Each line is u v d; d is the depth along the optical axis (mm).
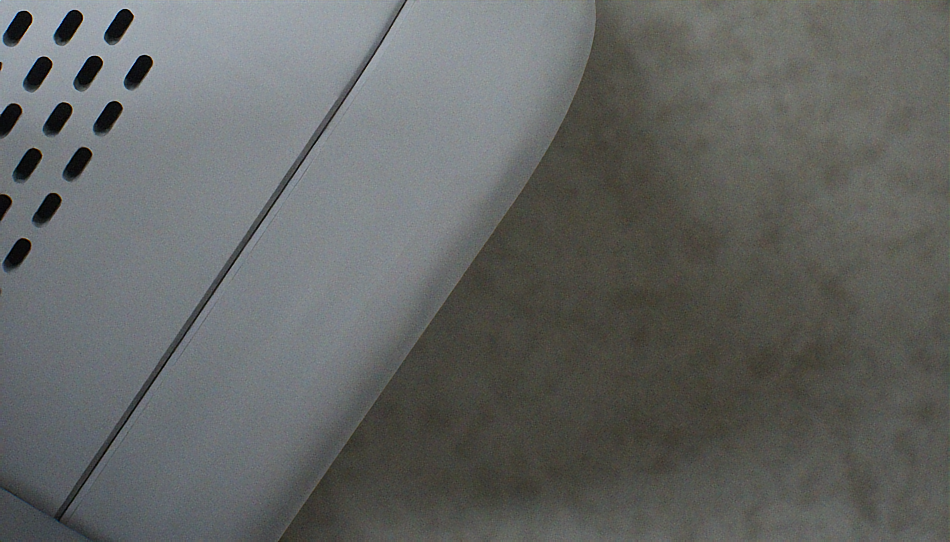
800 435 220
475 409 217
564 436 218
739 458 220
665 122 212
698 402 218
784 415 219
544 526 220
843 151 214
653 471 219
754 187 214
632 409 218
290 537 218
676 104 212
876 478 222
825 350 218
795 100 213
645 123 212
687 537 221
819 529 222
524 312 215
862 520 222
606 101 211
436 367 215
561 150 212
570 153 212
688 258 215
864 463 221
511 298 215
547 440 218
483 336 215
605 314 216
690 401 218
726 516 221
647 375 217
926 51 213
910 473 222
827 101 213
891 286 217
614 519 220
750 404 219
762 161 214
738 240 215
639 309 216
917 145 215
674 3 210
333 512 218
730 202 214
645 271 215
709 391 218
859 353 219
